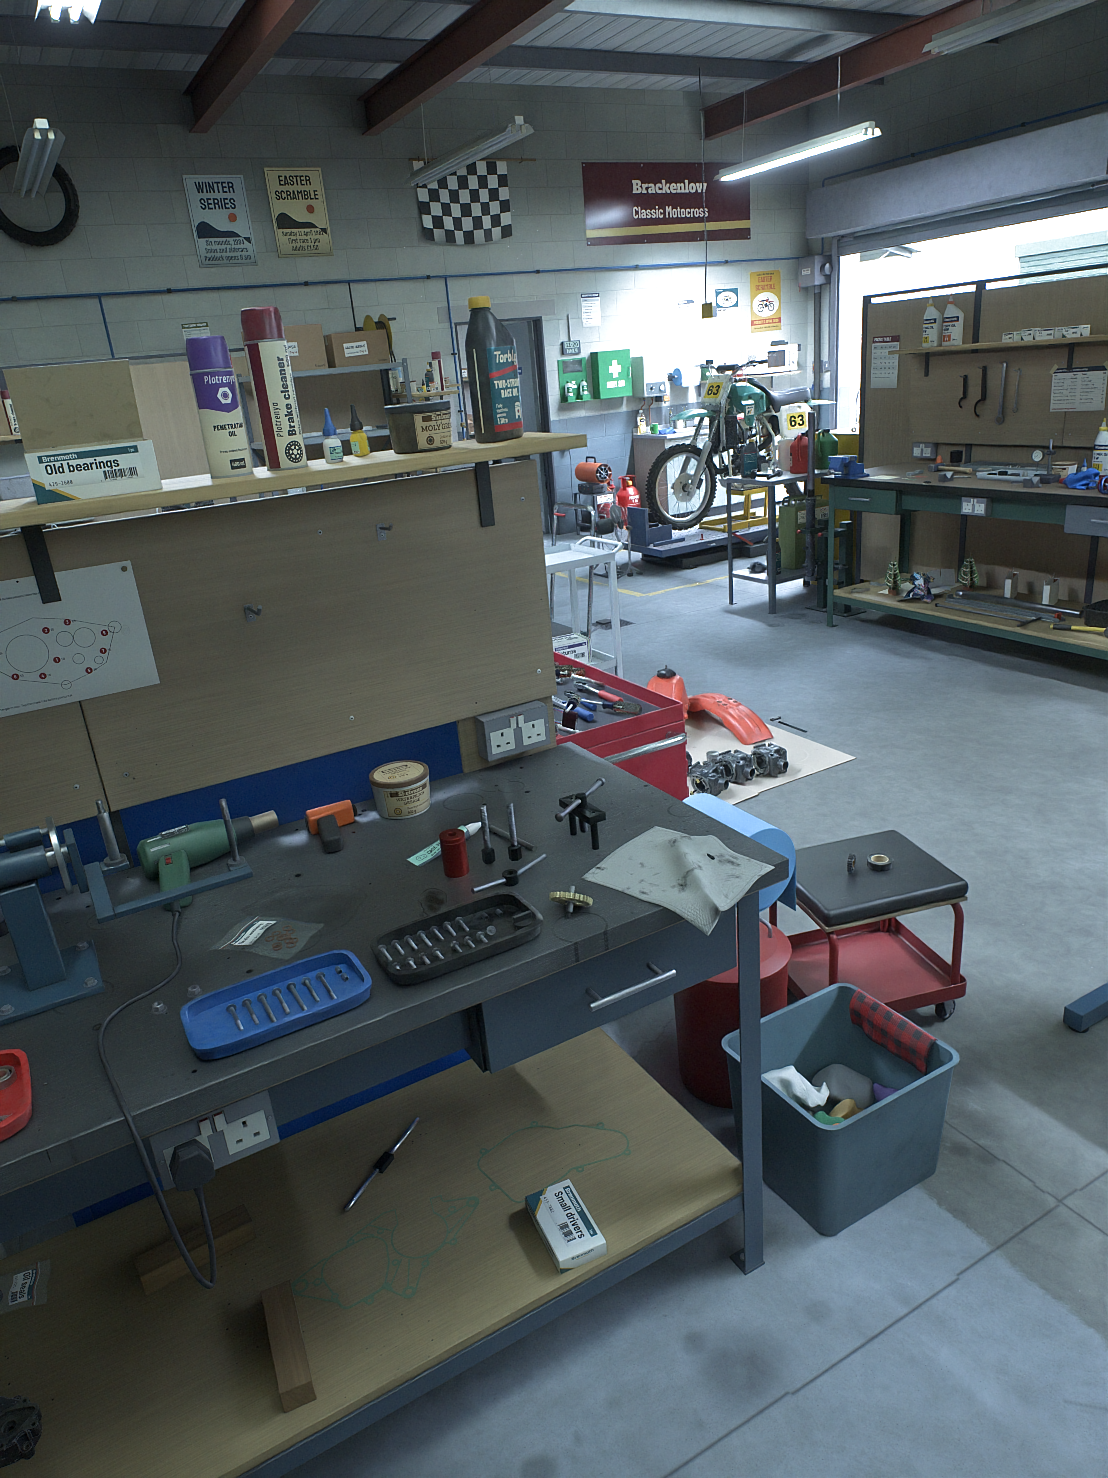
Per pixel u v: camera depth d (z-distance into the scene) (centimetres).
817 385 1087.1
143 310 778.5
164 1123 118.0
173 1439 148.8
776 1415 165.9
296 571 174.6
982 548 577.8
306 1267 175.6
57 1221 219.5
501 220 892.0
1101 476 478.5
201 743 174.9
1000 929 291.6
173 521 162.5
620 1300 188.7
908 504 536.0
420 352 893.9
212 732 175.3
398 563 183.4
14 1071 123.0
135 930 155.9
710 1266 193.8
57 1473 145.6
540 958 139.2
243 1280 174.2
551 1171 191.3
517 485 190.7
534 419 986.7
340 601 180.0
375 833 181.2
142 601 163.6
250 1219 181.1
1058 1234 193.5
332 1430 150.7
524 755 209.8
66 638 159.3
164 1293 173.2
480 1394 173.9
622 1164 191.3
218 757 177.1
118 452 142.6
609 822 176.7
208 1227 124.0
